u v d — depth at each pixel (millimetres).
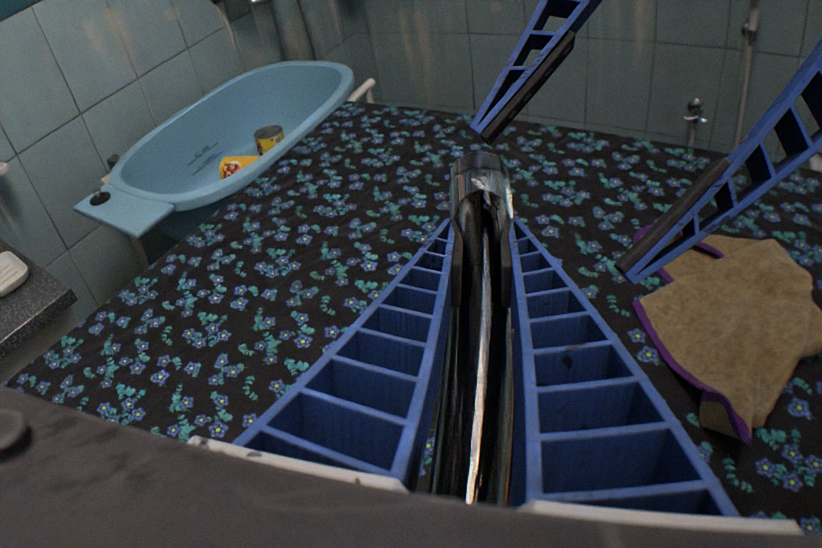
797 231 298
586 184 499
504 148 620
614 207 453
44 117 1251
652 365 310
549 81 1379
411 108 803
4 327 793
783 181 343
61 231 1349
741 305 286
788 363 221
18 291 865
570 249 444
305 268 604
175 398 520
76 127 1307
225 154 1429
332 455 53
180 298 650
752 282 290
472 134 676
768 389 225
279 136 1248
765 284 278
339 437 63
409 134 744
